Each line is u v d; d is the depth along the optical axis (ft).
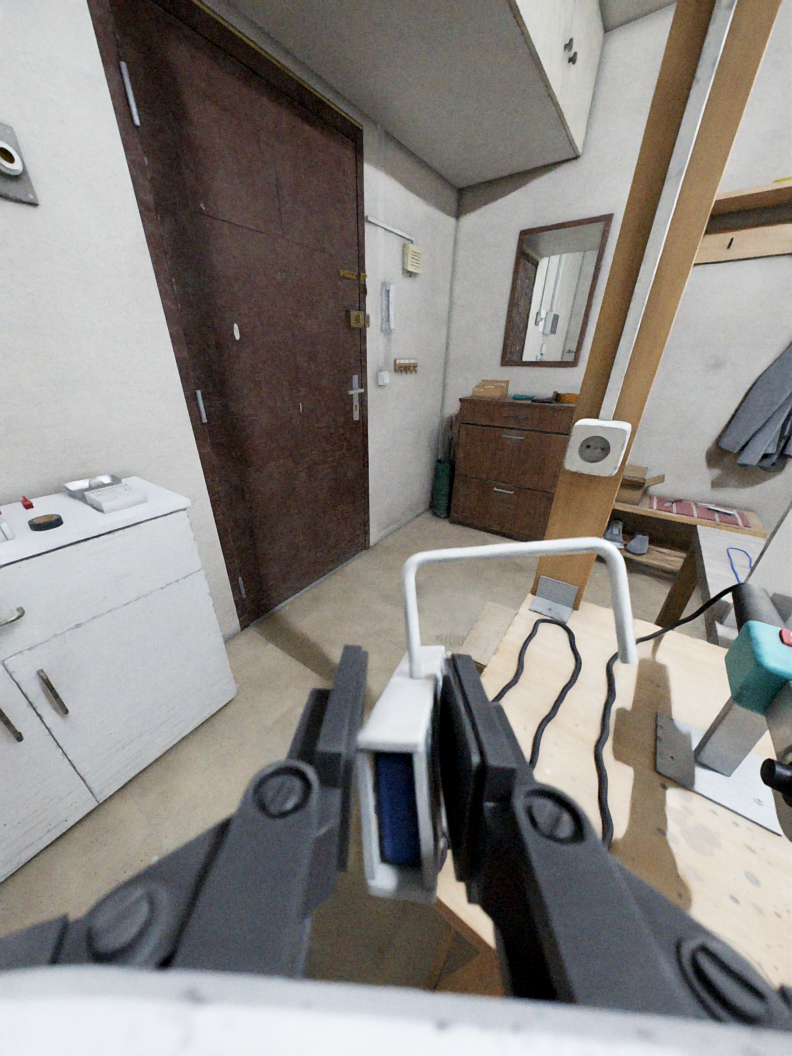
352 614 6.019
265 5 3.441
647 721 1.471
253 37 3.649
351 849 3.165
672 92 1.223
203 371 4.122
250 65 3.688
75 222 2.973
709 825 1.149
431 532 8.822
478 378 8.310
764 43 1.093
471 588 6.703
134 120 3.077
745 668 1.077
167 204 3.445
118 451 3.645
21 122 2.625
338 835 0.218
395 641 5.453
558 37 4.254
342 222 5.132
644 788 1.245
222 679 4.104
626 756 1.343
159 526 3.065
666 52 1.201
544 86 4.447
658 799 1.214
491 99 4.666
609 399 1.604
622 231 1.413
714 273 5.612
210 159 3.624
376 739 0.233
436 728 0.300
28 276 2.843
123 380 3.520
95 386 3.358
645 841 1.110
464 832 0.219
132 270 3.352
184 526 3.245
